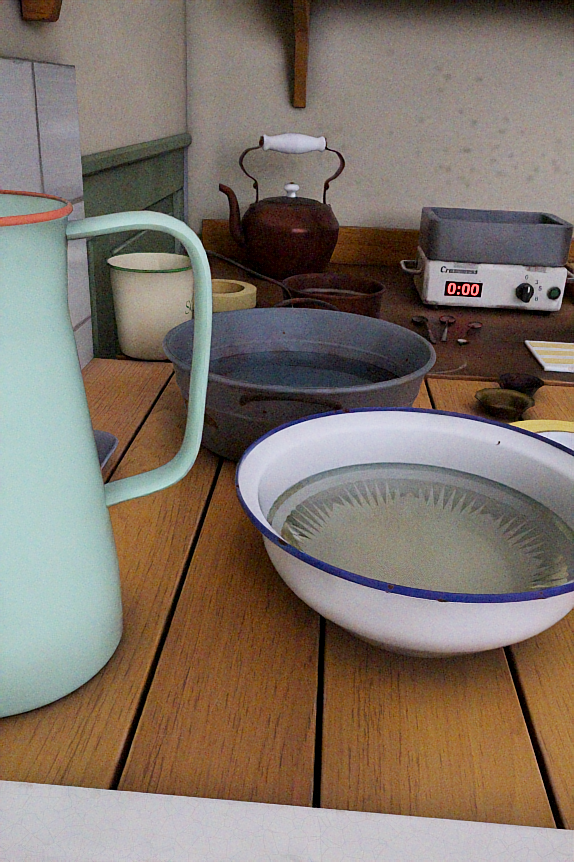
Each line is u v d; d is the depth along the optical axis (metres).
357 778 0.352
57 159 0.732
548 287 1.126
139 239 1.171
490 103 1.369
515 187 1.423
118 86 0.965
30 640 0.363
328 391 0.581
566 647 0.444
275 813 0.319
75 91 0.770
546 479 0.501
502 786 0.351
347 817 0.319
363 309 0.940
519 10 1.309
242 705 0.391
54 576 0.363
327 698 0.398
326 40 1.347
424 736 0.377
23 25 0.669
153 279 0.836
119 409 0.747
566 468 0.490
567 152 1.393
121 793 0.325
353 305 0.930
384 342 0.766
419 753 0.367
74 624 0.378
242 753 0.363
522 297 1.119
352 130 1.403
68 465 0.360
